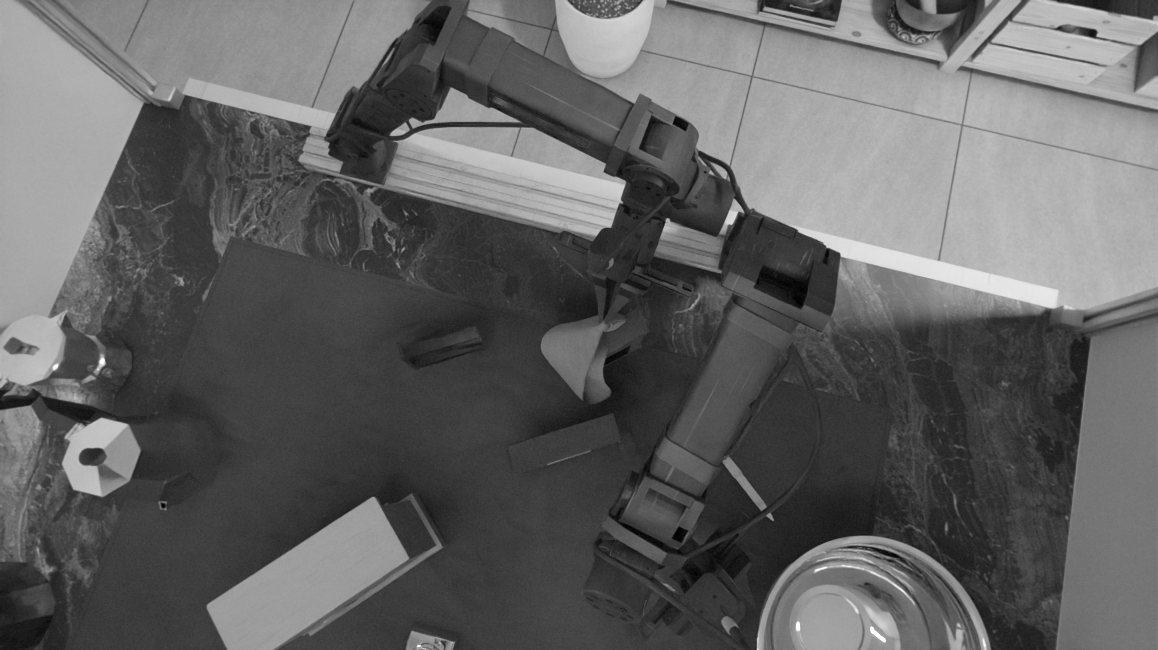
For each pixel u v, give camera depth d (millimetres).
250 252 1002
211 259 1002
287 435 943
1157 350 831
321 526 916
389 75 643
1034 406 935
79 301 991
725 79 1913
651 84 1914
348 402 952
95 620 896
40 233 939
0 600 838
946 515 906
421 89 619
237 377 962
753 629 879
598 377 840
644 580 587
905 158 1852
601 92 626
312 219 1013
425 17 620
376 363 963
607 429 824
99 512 926
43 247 950
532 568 900
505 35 601
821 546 768
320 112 1054
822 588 887
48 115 906
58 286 991
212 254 1003
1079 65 1766
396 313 978
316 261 997
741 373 546
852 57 1921
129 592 903
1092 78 1799
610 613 652
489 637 883
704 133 1879
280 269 996
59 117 922
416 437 940
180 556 911
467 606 891
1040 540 897
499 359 961
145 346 975
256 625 707
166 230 1013
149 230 1013
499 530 911
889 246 1799
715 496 916
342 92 1925
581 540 906
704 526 907
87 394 962
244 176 1030
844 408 938
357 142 862
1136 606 766
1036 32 1695
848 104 1890
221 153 1038
